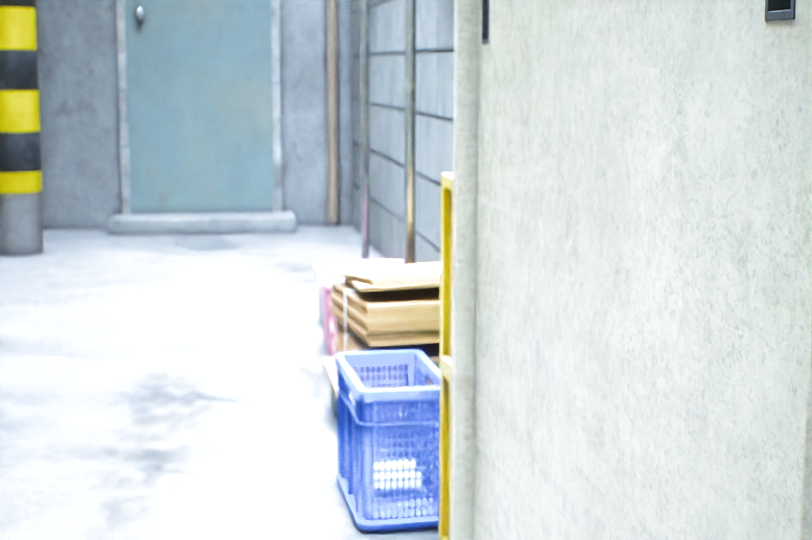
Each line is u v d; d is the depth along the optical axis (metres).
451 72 4.611
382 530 2.642
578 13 1.217
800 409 0.773
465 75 1.777
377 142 6.558
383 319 3.005
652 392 1.040
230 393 3.739
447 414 2.509
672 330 0.993
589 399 1.211
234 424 3.417
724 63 0.882
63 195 7.392
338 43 7.536
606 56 1.137
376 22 6.496
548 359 1.450
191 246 6.762
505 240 1.642
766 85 0.818
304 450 3.192
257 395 3.719
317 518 2.713
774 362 0.816
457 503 1.873
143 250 6.602
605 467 1.167
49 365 4.066
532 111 1.495
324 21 7.502
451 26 4.592
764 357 0.830
